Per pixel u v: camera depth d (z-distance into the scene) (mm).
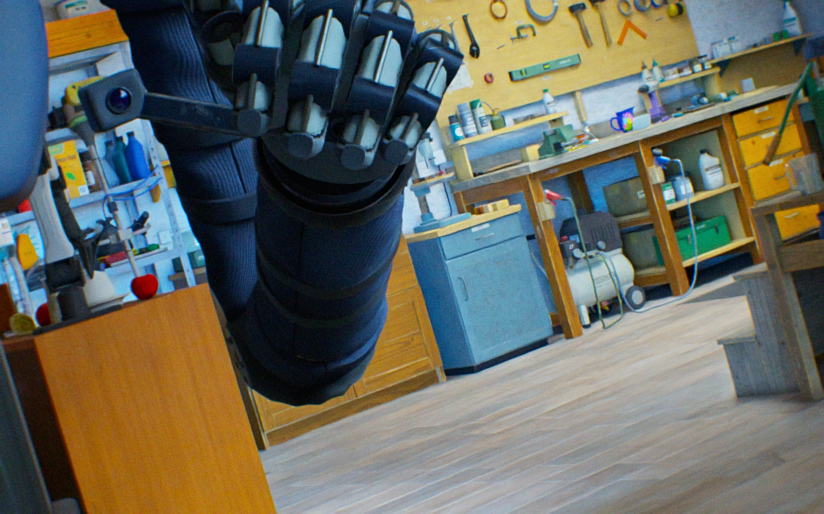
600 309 9376
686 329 7923
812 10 11015
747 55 10591
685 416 5862
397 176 761
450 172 9244
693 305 8692
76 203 7649
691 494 4722
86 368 3757
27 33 906
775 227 5454
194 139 1000
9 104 894
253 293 1009
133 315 3833
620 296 9834
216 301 7996
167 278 8294
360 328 957
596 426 6171
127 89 764
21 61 901
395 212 844
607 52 9935
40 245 7954
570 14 9815
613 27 9983
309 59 572
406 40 588
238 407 3951
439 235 8471
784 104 9790
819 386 5484
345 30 581
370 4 633
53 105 8067
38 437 3830
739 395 5912
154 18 968
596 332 8763
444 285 8548
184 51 974
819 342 5684
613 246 9211
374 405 8375
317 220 796
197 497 3867
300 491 6616
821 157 10894
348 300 904
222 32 606
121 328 3814
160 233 8285
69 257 3847
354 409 8310
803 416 5287
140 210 8256
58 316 4014
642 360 7388
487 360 8580
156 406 3839
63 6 7905
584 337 8706
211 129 762
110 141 8079
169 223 8333
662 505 4697
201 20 600
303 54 575
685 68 10136
